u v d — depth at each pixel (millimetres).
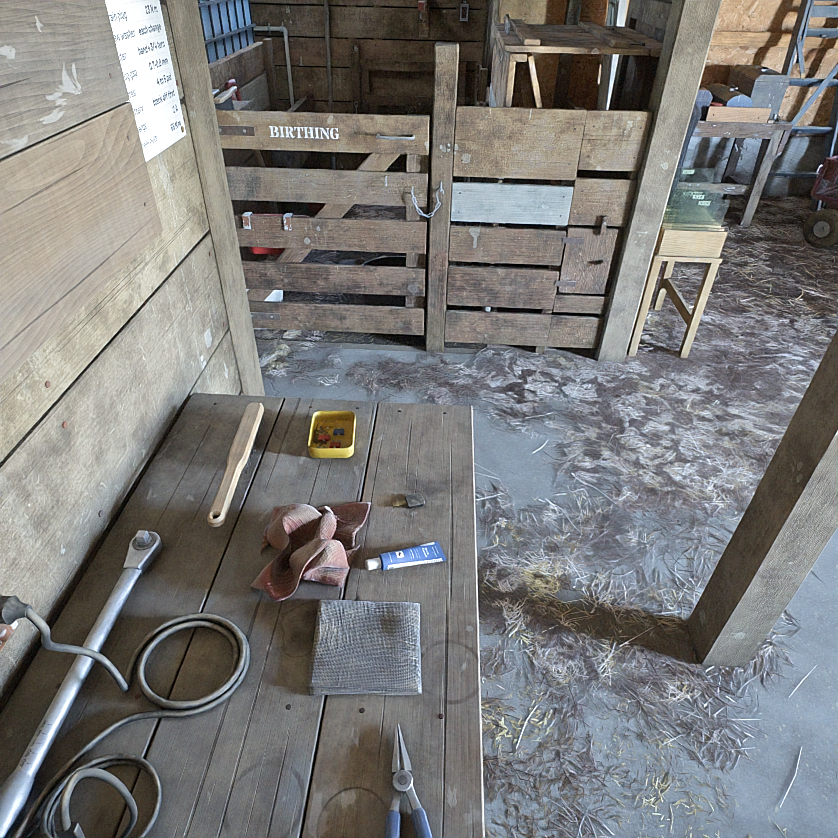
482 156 2421
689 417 2604
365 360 2923
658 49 2296
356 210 4585
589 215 2542
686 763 1491
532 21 4392
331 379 2789
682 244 2647
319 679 717
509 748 1512
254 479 995
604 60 4148
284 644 760
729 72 4520
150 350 1017
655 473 2316
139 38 918
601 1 4297
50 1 688
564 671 1672
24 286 668
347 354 2963
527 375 2844
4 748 657
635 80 2962
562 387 2764
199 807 615
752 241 4219
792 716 1588
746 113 3952
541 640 1747
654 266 2707
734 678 1669
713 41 4375
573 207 2525
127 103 864
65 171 729
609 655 1716
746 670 1688
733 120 3981
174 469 1010
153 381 1033
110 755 642
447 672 735
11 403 693
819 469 1236
